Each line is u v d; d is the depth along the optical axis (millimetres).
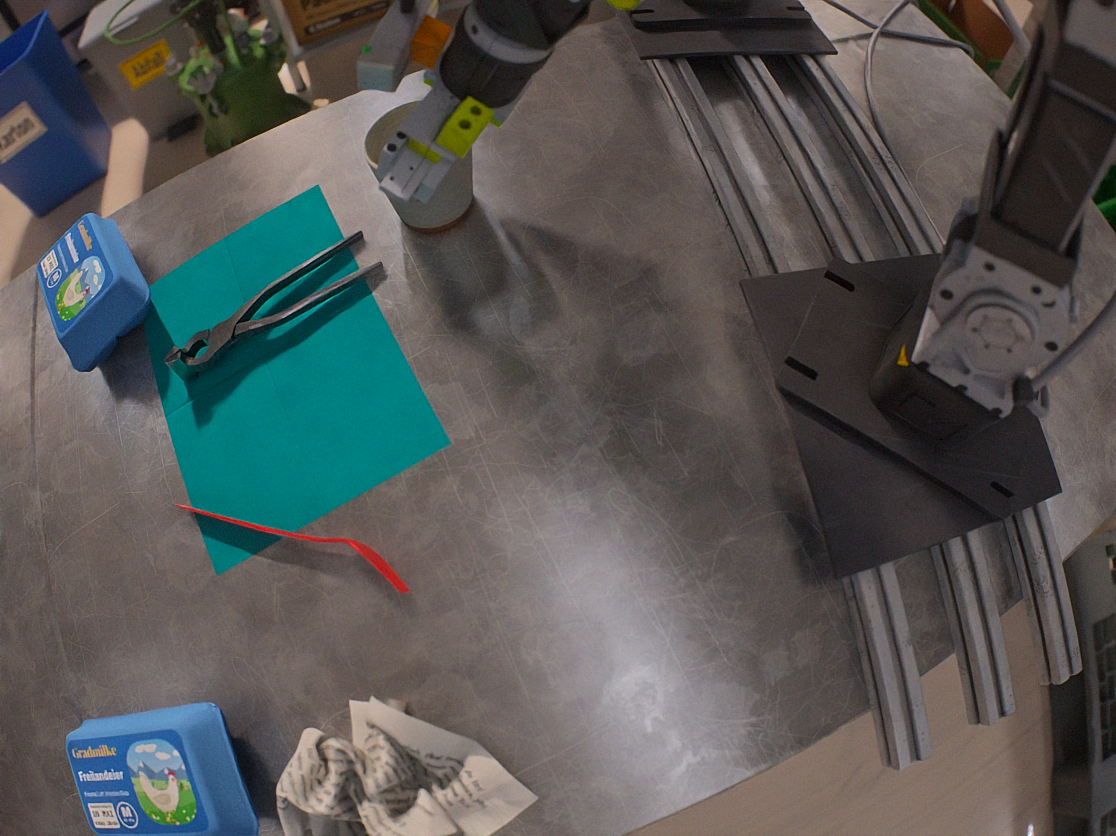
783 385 421
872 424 410
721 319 491
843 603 413
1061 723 1014
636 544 432
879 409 412
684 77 554
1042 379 288
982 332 291
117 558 426
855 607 400
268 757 377
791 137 524
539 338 487
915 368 354
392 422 465
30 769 351
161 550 430
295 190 548
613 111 574
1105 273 517
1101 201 1193
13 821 327
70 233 463
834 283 450
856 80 602
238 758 375
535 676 402
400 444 459
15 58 1222
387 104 586
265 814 360
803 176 508
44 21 1149
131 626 407
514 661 405
